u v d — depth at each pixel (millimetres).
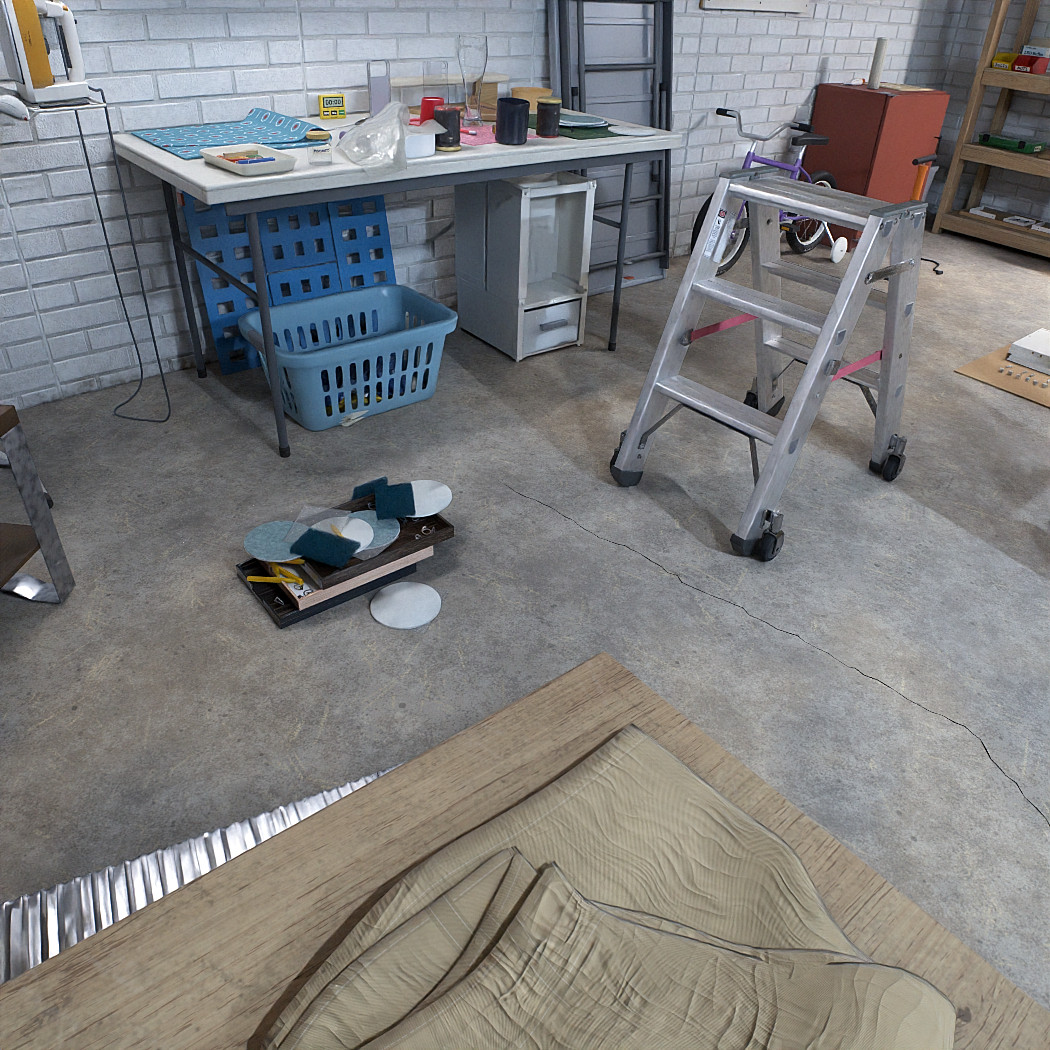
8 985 359
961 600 1842
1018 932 1184
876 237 1664
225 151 1949
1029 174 4558
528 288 2862
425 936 376
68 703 1478
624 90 3174
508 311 2762
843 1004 335
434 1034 335
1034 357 2998
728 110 3573
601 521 2045
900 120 3904
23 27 1610
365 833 436
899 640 1721
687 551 1955
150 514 1988
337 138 2237
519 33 2879
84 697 1492
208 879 409
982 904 1222
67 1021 348
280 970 373
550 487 2167
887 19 4143
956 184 4512
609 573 1872
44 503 1610
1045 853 1298
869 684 1609
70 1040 341
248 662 1588
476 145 2218
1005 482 2296
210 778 1359
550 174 2741
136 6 2115
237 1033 349
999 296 3728
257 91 2416
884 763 1446
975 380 2893
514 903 390
